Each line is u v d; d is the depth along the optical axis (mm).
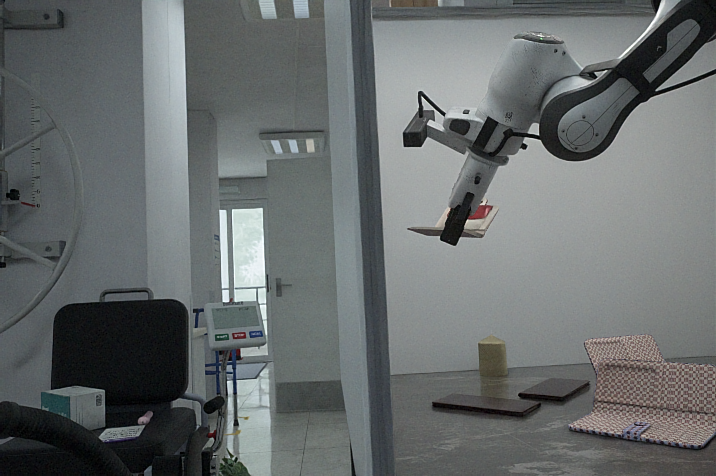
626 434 816
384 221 1496
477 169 888
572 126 740
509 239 1513
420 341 1478
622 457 742
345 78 541
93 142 1963
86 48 1985
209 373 4162
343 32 542
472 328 1489
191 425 1745
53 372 1748
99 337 1768
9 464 1389
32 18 1950
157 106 2142
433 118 966
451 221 953
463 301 1493
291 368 4467
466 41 1546
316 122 5083
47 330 1908
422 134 882
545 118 764
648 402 910
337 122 834
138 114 1979
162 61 2237
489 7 1537
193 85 4011
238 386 5723
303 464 3157
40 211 1934
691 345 1524
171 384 1754
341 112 672
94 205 1947
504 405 1024
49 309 1913
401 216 1499
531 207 1524
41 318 1910
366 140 510
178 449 1618
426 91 1529
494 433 883
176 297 2290
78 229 1739
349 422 883
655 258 1535
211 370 4421
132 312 1787
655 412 898
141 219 1953
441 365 1477
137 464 1406
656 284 1530
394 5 2386
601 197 1538
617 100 724
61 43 1981
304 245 4529
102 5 2000
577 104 734
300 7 2828
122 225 1948
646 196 1546
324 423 4053
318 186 4556
